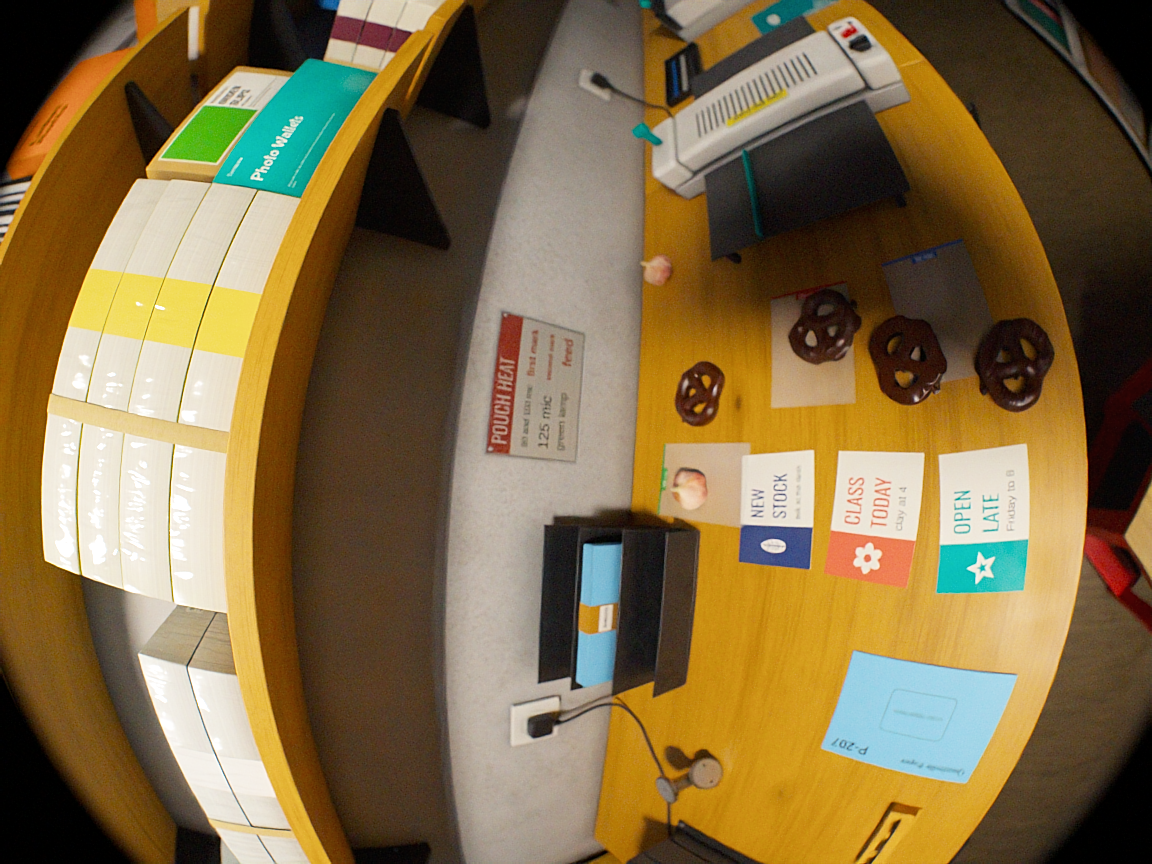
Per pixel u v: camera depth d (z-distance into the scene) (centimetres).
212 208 16.1
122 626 18.1
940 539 27.0
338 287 41.3
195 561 14.8
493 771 44.4
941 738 18.9
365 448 42.8
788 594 39.8
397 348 45.9
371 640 39.9
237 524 16.2
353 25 24.3
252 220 18.3
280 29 22.3
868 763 24.3
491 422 51.4
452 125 50.8
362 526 41.6
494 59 55.8
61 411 8.2
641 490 63.2
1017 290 21.3
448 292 50.4
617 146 71.2
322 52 34.8
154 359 14.0
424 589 45.2
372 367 43.9
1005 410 23.0
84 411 9.8
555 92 62.5
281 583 26.8
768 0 45.5
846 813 22.7
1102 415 39.5
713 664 45.5
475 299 52.8
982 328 25.2
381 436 44.1
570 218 62.0
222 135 16.6
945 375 28.8
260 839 10.0
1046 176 44.3
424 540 46.1
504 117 56.9
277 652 20.8
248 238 18.2
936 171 27.5
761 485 45.7
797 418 43.2
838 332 38.0
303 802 13.7
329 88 21.9
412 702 41.3
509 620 50.0
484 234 54.0
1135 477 21.5
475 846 38.6
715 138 46.5
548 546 51.1
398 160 31.4
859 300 37.5
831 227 40.6
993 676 17.4
